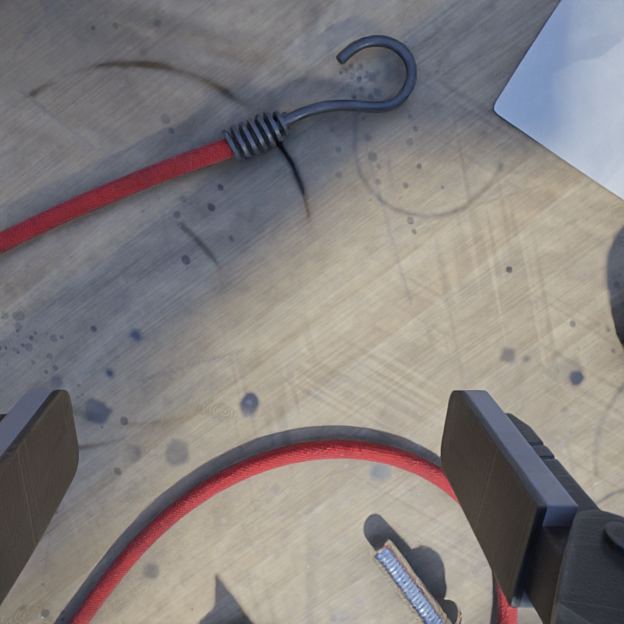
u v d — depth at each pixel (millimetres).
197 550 215
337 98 197
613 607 58
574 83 196
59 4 192
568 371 209
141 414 209
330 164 199
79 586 217
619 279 205
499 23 194
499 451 85
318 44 194
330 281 204
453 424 106
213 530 215
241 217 201
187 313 205
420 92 197
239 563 216
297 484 213
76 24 193
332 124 198
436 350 207
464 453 100
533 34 195
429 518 215
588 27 194
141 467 211
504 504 83
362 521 215
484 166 200
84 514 213
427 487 213
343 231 202
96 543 215
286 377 208
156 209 200
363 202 201
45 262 202
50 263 202
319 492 213
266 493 213
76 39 194
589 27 194
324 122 198
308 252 203
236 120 197
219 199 200
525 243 203
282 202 201
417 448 212
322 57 195
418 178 200
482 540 91
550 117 197
